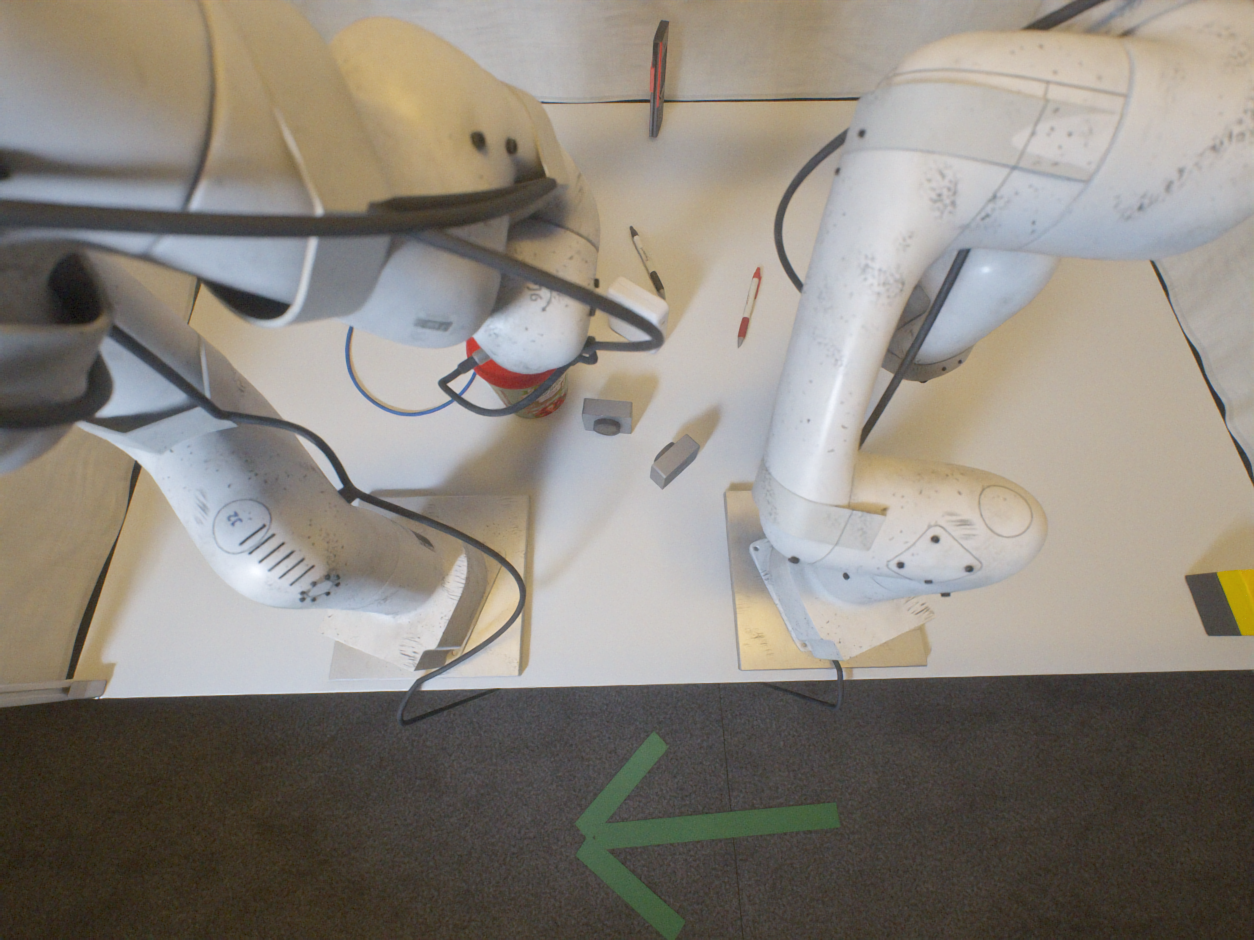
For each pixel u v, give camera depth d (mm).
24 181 103
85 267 150
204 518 274
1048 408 628
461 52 194
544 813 1109
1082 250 222
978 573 286
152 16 105
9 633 474
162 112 110
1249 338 602
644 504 583
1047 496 589
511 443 608
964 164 191
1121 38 188
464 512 565
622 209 733
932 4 694
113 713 1171
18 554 479
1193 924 1049
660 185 749
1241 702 1192
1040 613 544
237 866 1073
